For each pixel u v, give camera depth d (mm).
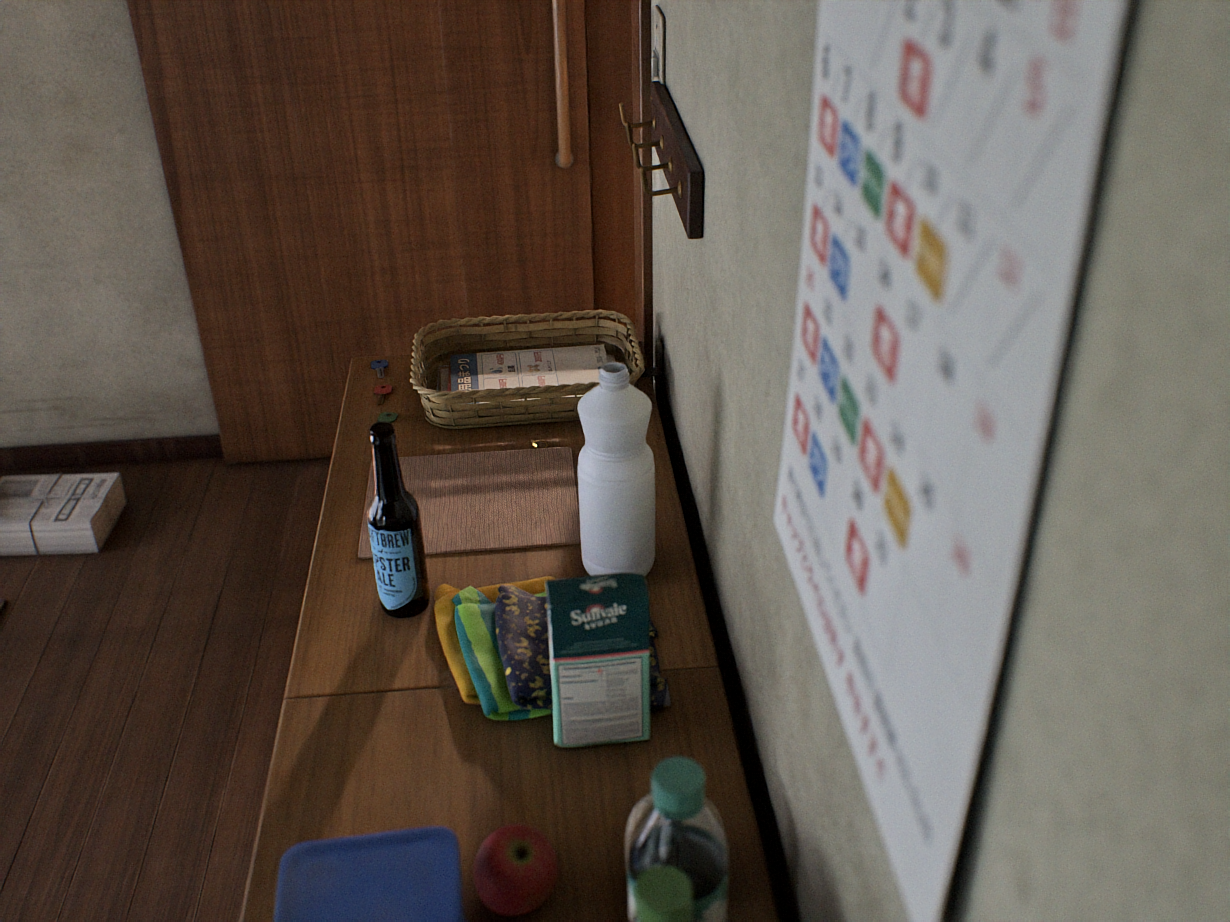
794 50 858
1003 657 537
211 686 2629
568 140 2929
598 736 1186
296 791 1155
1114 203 411
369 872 982
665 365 1800
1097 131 408
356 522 1525
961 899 615
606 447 1313
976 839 587
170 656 2713
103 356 3241
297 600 2871
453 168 2998
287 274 3100
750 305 1089
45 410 3307
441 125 2940
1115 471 422
